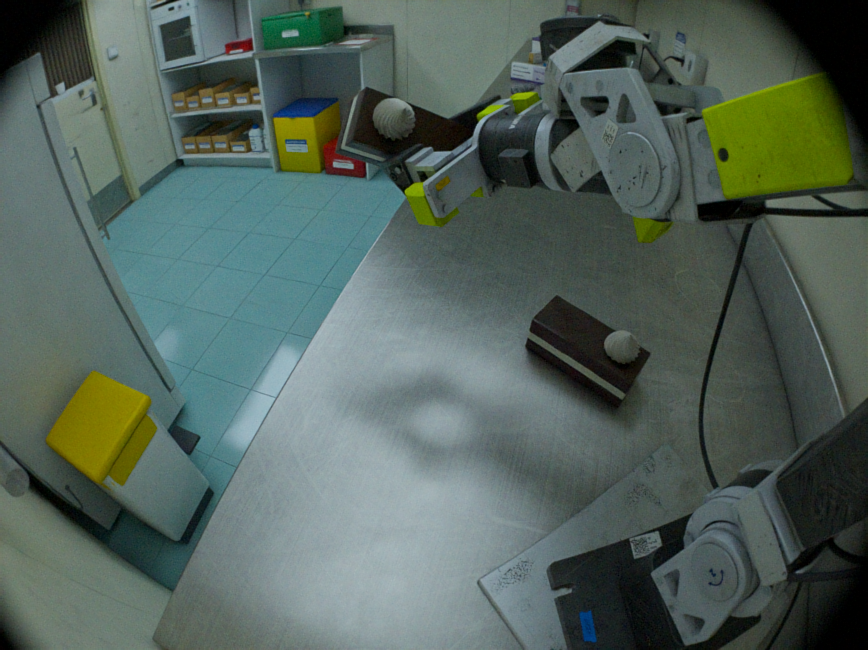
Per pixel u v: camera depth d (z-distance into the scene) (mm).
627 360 386
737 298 530
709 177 148
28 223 679
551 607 281
